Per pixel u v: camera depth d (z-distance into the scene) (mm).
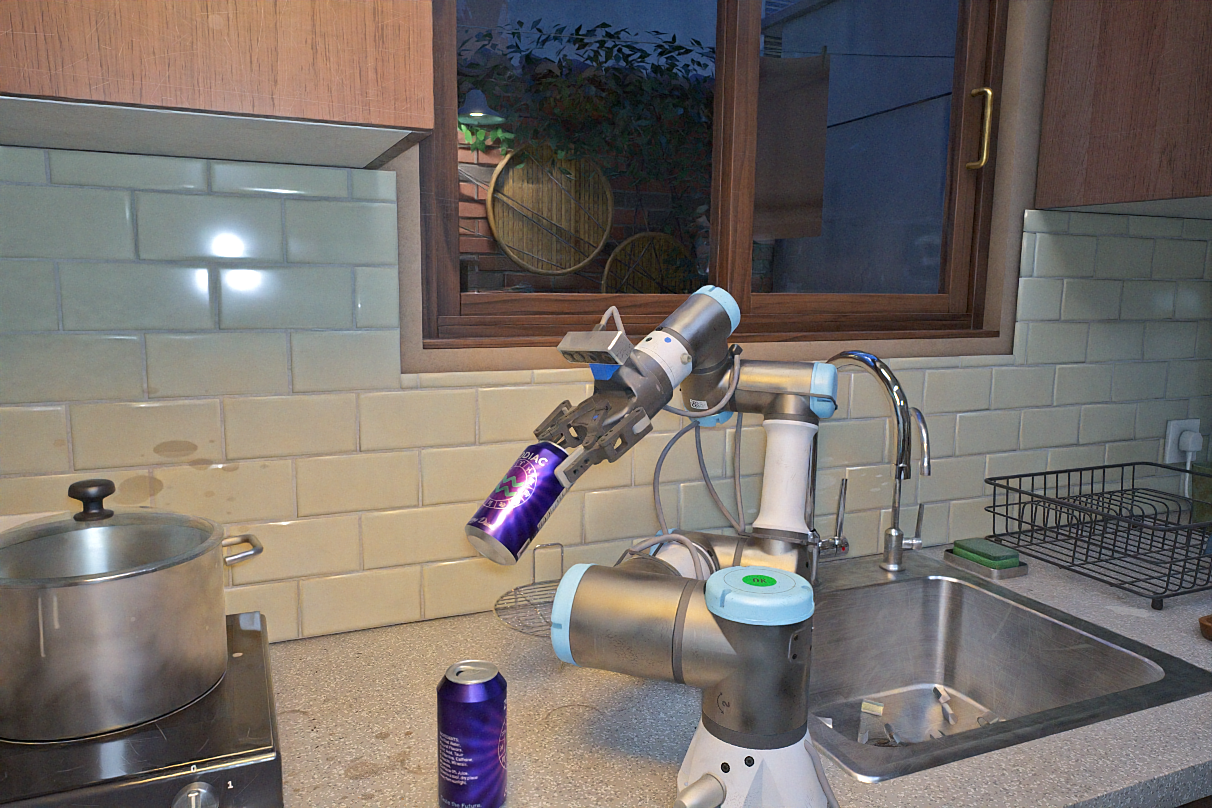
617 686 976
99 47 654
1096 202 1389
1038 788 795
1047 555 1398
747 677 694
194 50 679
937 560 1420
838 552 1314
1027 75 1455
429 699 941
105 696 734
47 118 735
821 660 1277
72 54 648
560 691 963
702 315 954
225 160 989
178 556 770
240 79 694
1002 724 903
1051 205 1464
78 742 728
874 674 1320
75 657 720
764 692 693
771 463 976
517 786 784
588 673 1007
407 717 902
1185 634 1149
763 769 701
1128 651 1089
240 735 741
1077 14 1405
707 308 960
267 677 856
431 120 758
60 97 649
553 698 947
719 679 707
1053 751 857
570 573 772
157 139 842
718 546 970
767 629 685
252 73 697
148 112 698
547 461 836
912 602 1340
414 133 778
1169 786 828
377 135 793
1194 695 978
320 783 785
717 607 704
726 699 705
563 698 947
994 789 792
